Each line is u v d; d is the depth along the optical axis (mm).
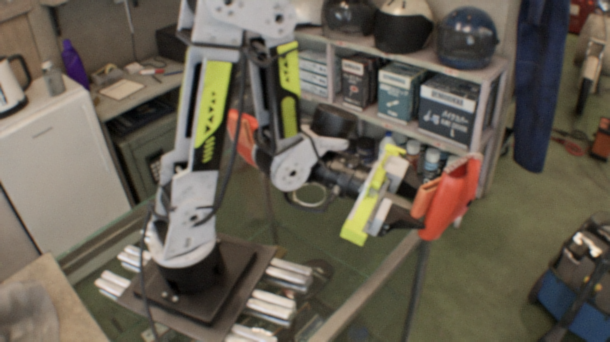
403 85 1773
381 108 1924
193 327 516
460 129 1666
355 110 2017
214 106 436
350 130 576
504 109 1748
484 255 1752
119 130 1788
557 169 2215
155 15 2029
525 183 2135
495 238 1828
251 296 568
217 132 456
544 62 1467
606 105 2848
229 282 559
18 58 1334
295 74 473
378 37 1867
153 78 1852
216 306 526
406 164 612
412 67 1834
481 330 1443
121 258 633
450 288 1626
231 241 624
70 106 1407
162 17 2067
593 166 2211
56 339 527
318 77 2110
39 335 530
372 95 2017
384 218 542
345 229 535
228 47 410
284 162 531
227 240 626
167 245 491
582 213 1896
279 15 435
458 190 521
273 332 1042
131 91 1743
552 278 1349
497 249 1772
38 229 1457
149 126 1841
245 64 427
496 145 1867
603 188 2037
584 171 2178
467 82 1713
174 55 1976
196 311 520
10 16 1432
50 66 1521
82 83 1748
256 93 527
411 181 596
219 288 551
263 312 547
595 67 2368
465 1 1625
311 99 2170
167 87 1771
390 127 1893
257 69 510
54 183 1458
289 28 439
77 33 1736
